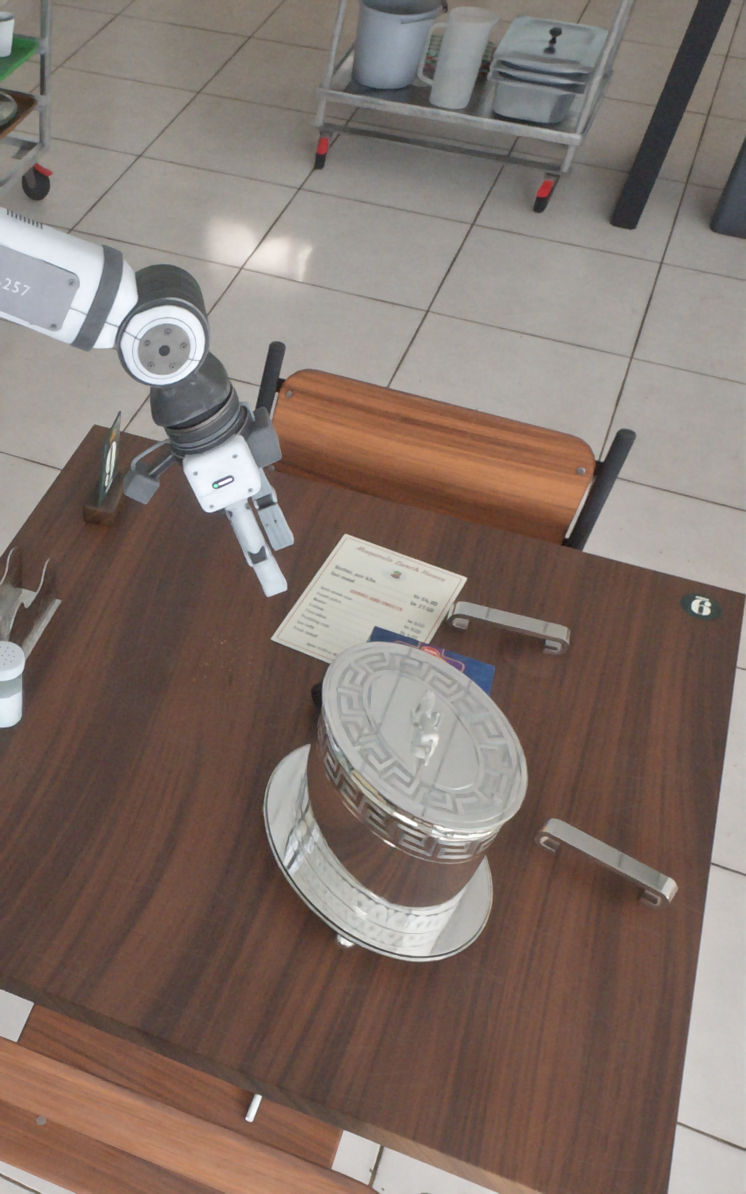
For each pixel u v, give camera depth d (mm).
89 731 1195
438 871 936
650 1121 937
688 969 1019
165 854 1101
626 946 1034
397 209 3394
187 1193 1207
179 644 1269
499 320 3030
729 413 2772
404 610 1293
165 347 869
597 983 1012
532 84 3185
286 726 1196
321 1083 960
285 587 1041
